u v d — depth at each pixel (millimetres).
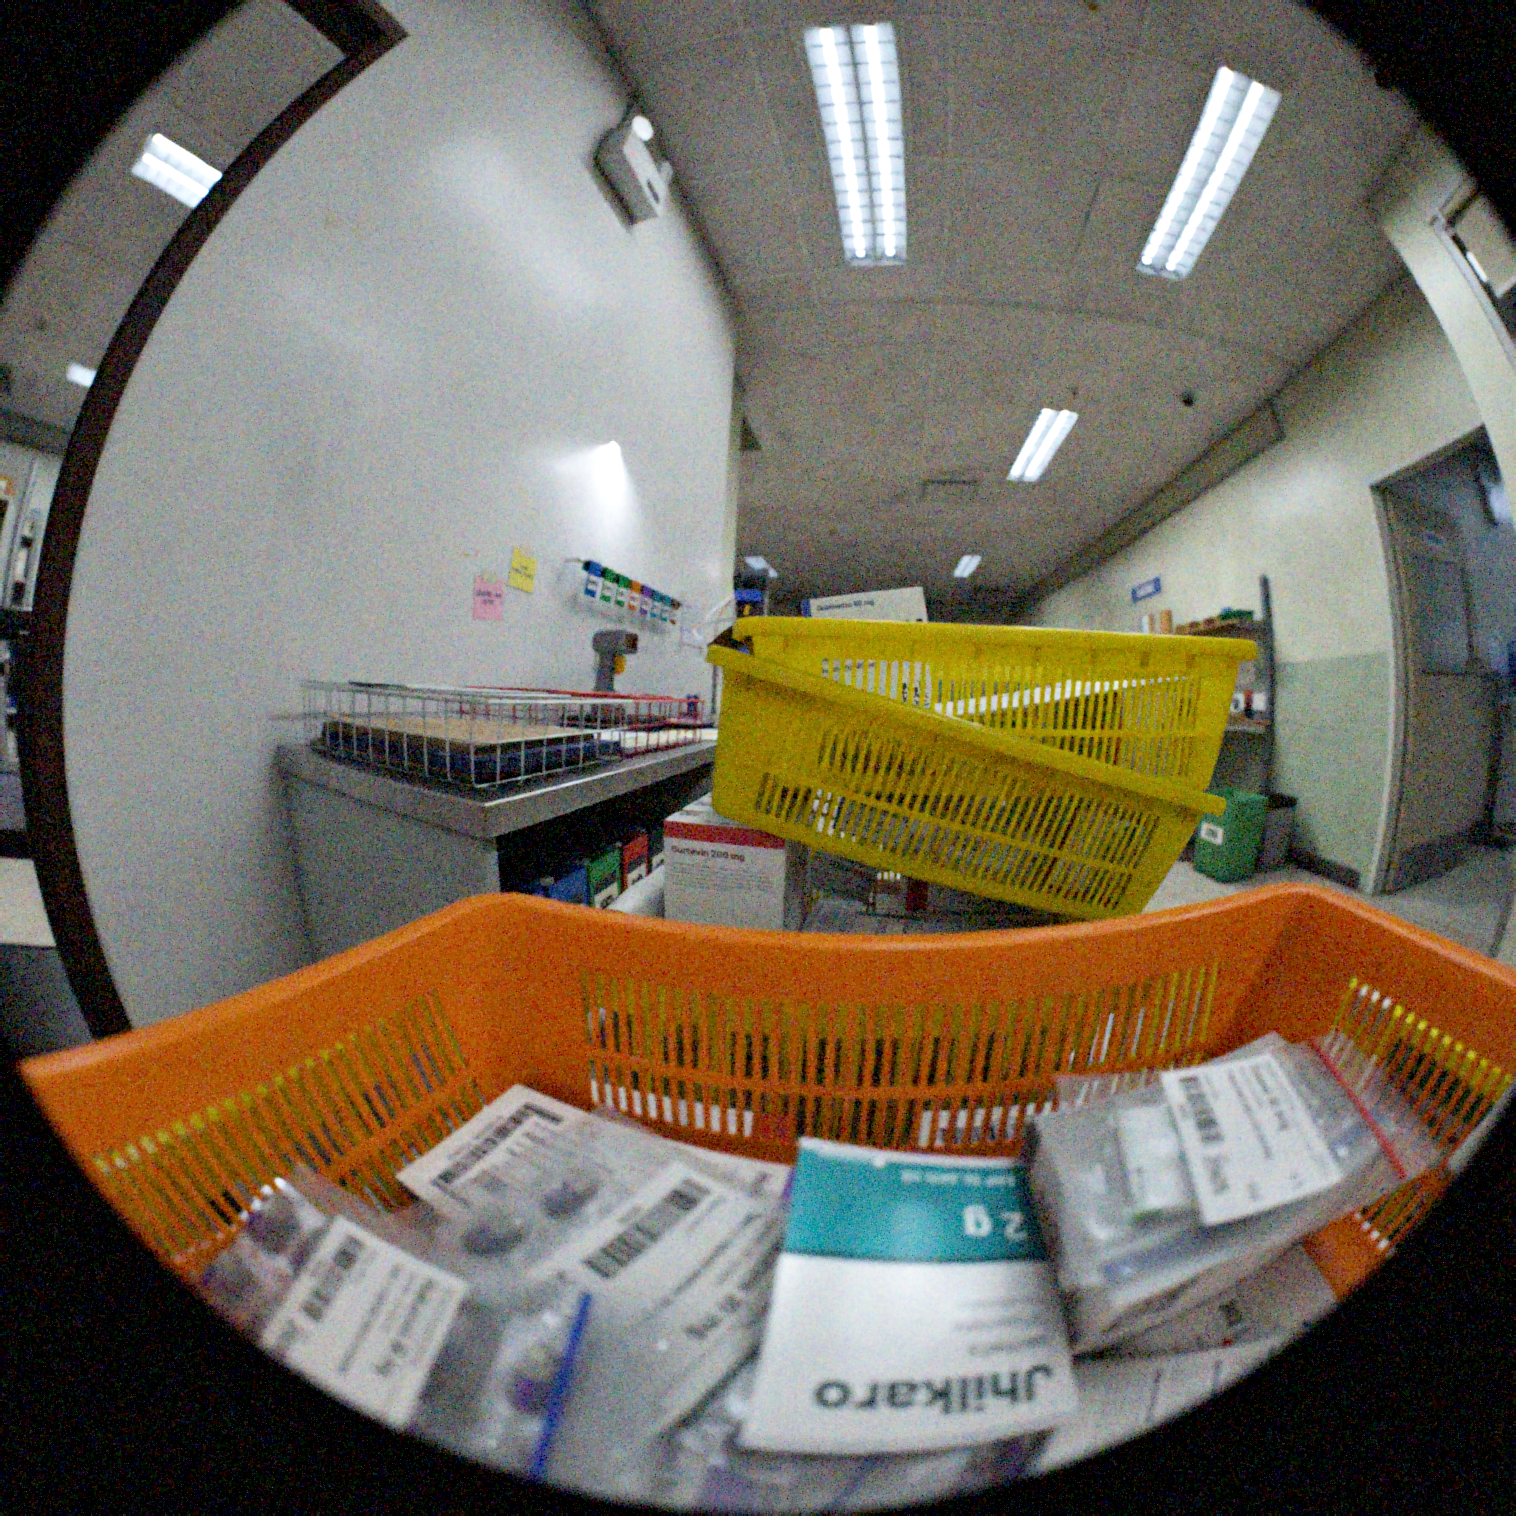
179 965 205
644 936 143
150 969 165
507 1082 124
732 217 1491
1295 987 83
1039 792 227
